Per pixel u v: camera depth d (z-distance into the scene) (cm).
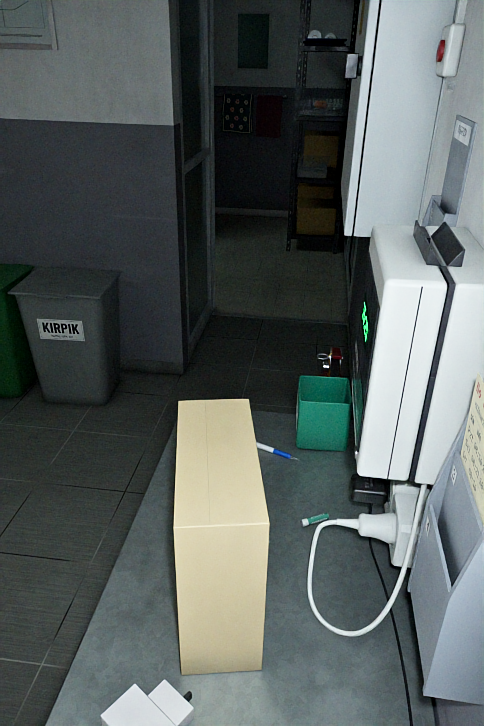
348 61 85.8
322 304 381.7
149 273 270.1
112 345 264.5
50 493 213.7
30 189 258.7
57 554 188.0
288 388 284.1
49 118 242.7
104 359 255.6
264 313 366.7
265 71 525.9
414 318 48.9
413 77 83.0
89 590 175.6
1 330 252.0
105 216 259.7
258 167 567.0
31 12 223.4
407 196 90.8
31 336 250.0
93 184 253.5
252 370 299.7
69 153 248.5
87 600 172.5
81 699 60.4
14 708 144.5
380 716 59.4
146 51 225.2
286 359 311.3
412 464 56.5
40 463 229.2
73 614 168.2
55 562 185.0
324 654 65.3
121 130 240.8
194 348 319.9
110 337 259.8
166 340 286.3
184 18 250.1
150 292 274.8
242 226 553.0
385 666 64.2
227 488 57.0
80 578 179.6
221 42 519.9
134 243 264.0
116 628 67.8
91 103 237.4
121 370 297.4
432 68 82.1
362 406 55.5
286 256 472.3
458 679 45.6
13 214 265.6
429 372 51.4
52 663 154.9
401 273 49.1
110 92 234.3
